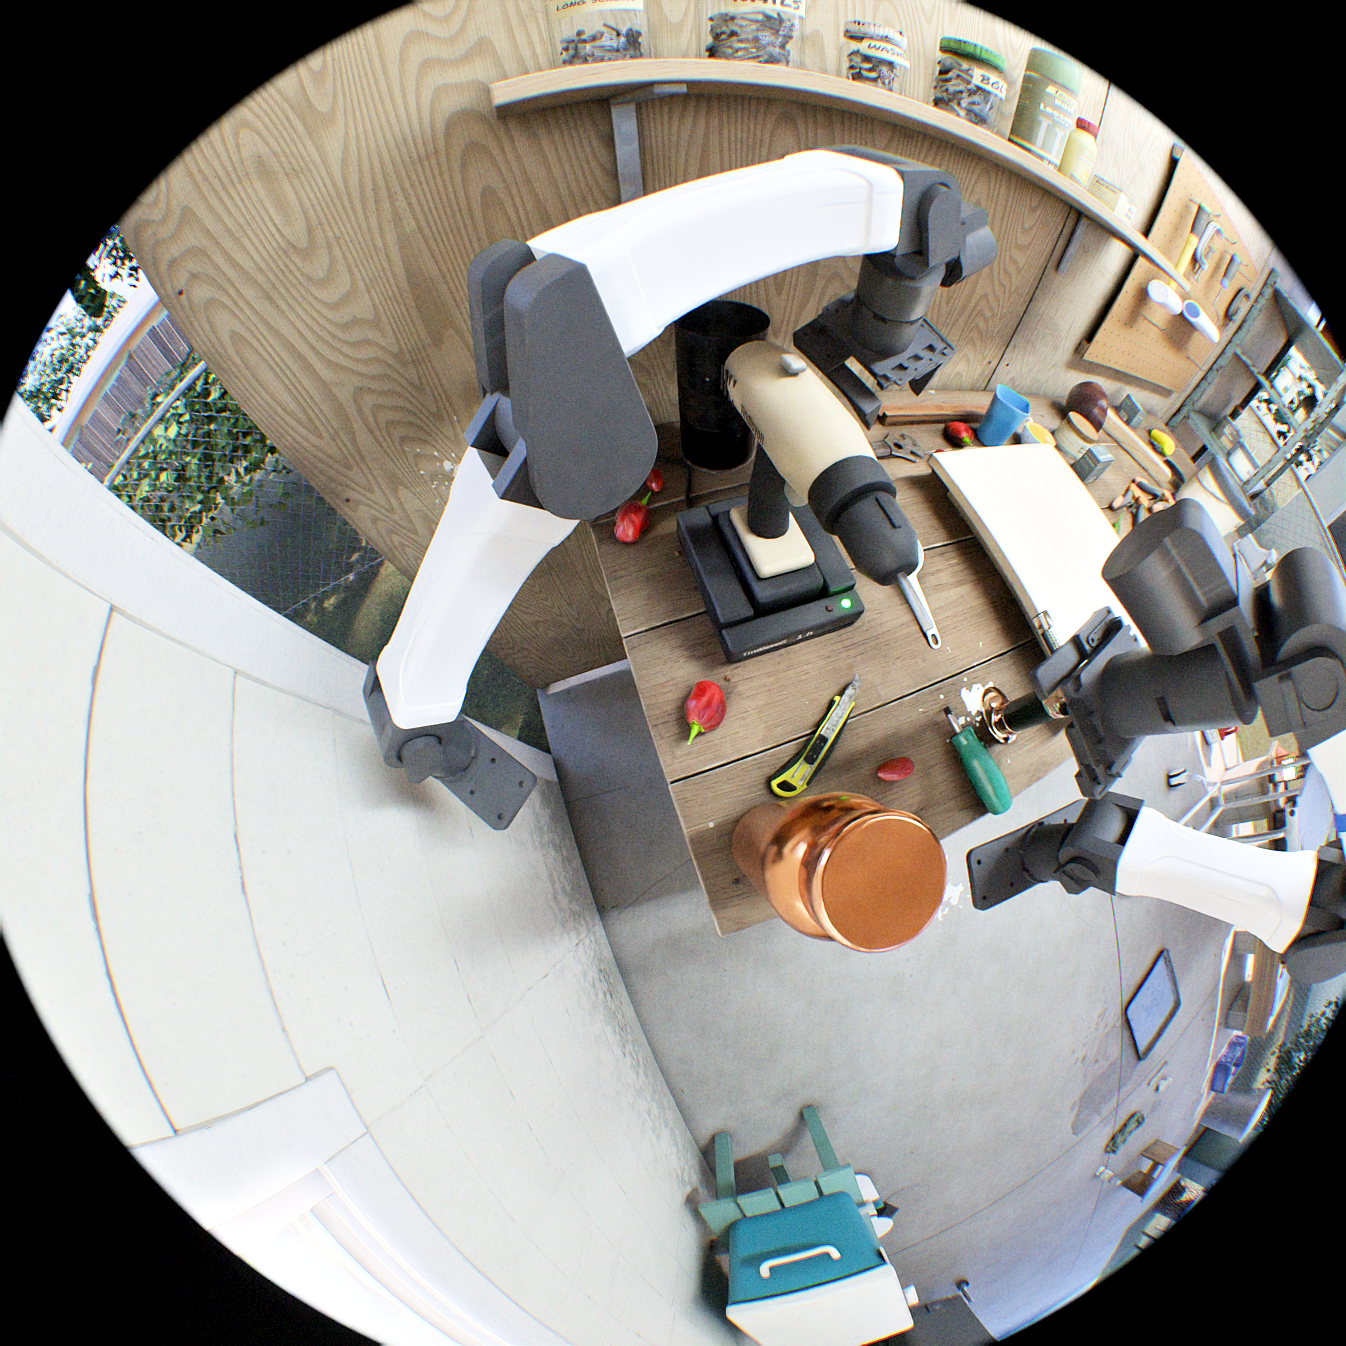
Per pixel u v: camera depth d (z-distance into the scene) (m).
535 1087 0.443
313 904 0.273
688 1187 0.631
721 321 0.390
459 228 0.219
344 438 0.375
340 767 0.394
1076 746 0.210
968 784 0.392
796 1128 0.876
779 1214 0.460
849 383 0.308
